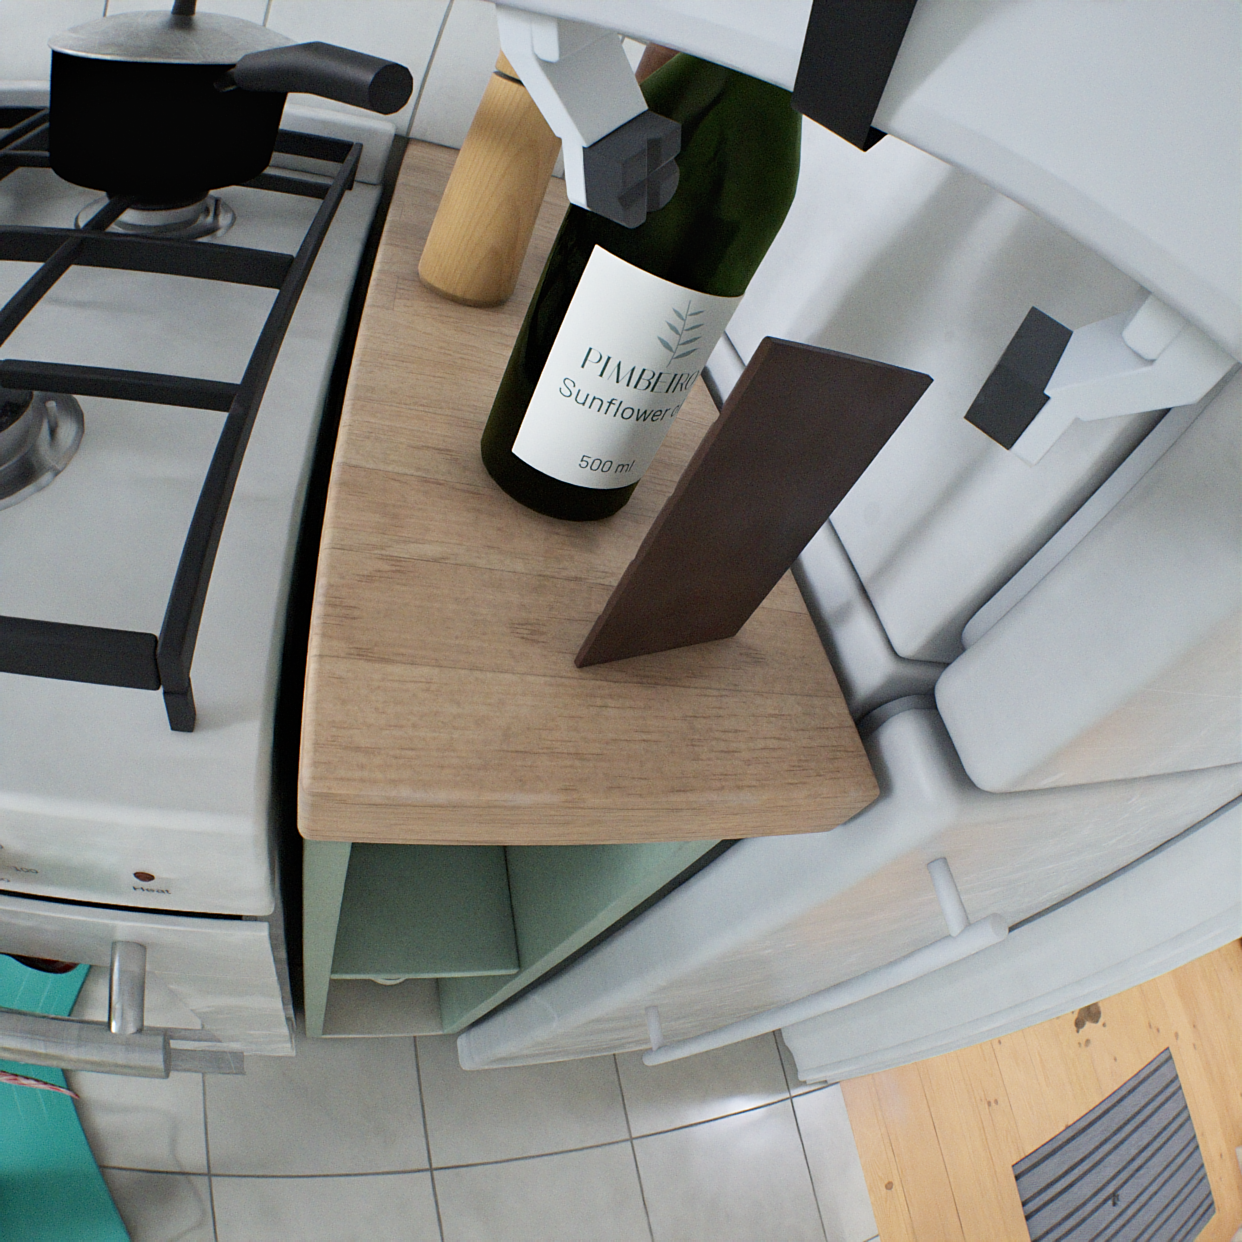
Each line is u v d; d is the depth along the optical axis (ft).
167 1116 2.132
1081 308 0.626
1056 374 0.296
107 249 0.899
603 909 1.329
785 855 1.010
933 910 1.329
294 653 1.326
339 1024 2.432
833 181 1.033
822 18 0.180
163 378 0.742
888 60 0.181
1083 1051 4.213
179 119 0.907
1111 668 0.590
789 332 1.130
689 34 0.227
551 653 0.734
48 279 0.779
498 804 0.610
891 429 0.636
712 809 0.714
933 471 0.826
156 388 0.738
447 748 0.615
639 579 0.646
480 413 0.949
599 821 0.681
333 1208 2.193
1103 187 0.175
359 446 0.809
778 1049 3.490
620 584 0.651
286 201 1.458
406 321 1.031
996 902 1.551
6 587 0.623
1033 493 0.688
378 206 1.701
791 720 0.817
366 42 1.434
